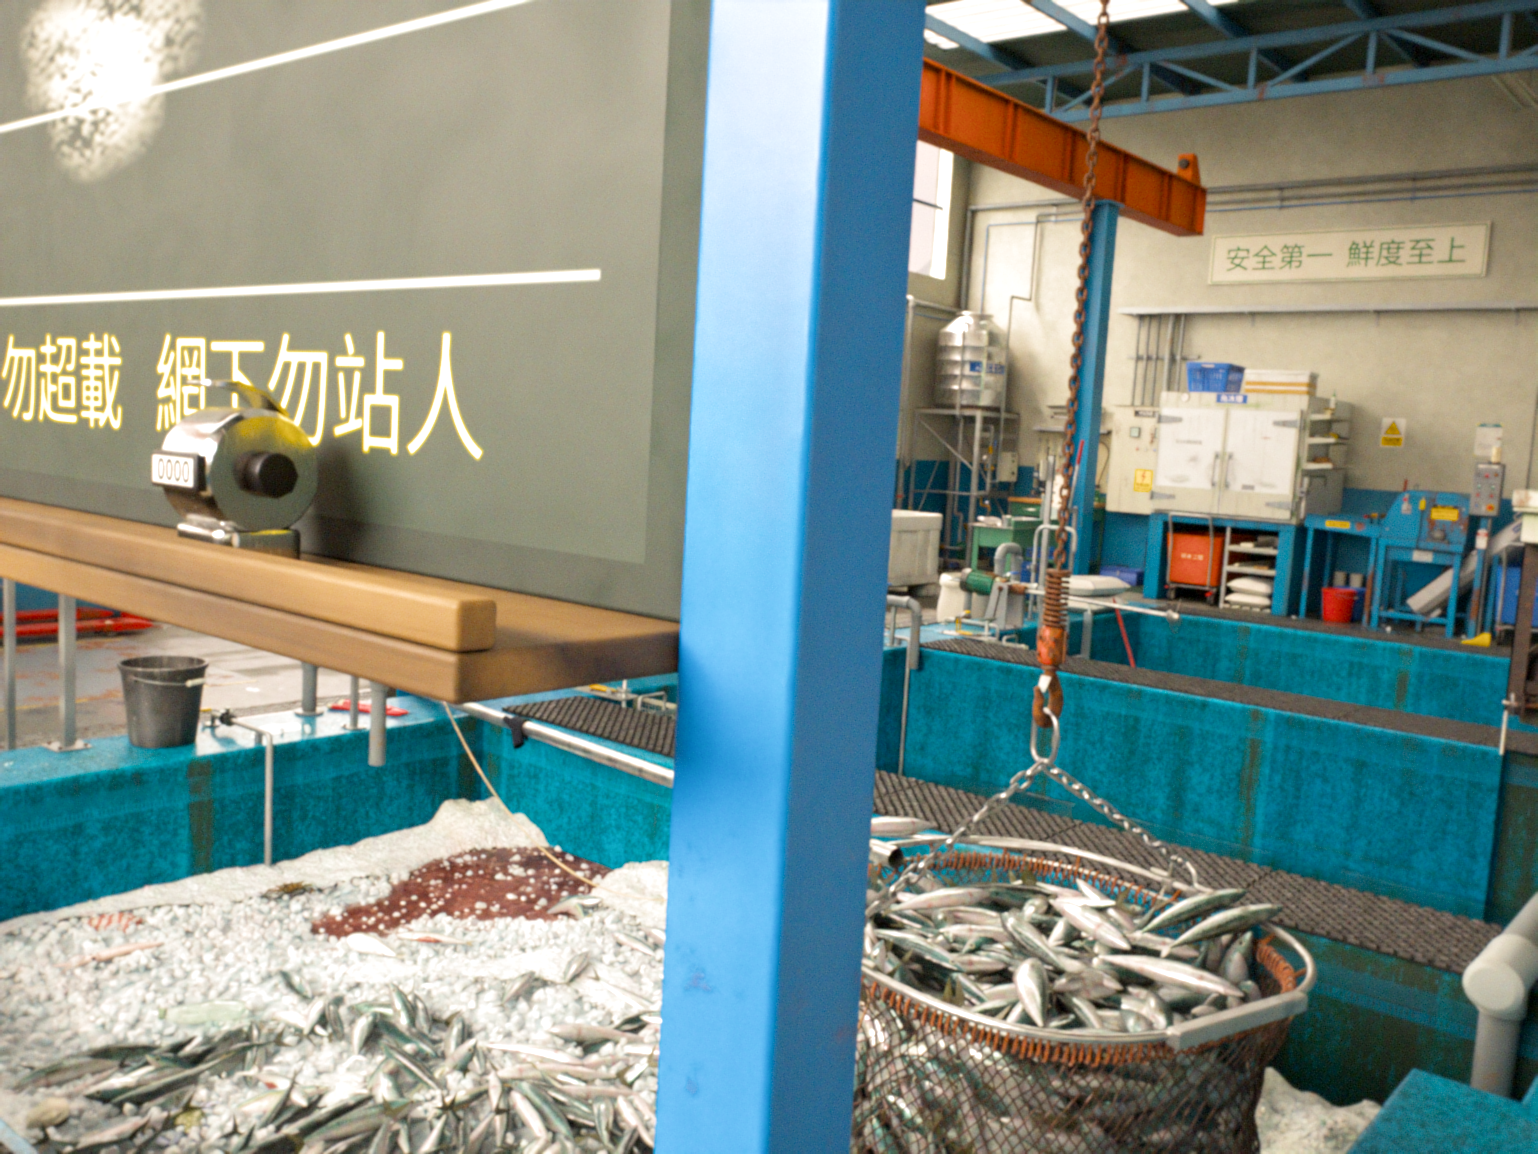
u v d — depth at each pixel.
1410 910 3.693
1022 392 15.264
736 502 0.331
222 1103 3.094
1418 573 11.627
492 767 5.557
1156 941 2.786
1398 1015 3.394
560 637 0.325
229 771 4.722
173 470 0.422
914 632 7.845
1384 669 9.411
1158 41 12.252
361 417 0.446
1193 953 2.764
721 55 0.327
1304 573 12.124
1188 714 6.918
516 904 4.676
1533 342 11.951
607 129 0.365
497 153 0.395
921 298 15.090
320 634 0.328
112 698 6.223
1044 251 15.000
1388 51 12.159
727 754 0.337
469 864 5.064
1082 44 12.474
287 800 4.912
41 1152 2.857
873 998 2.394
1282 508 12.088
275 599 0.341
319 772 5.002
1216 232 13.739
